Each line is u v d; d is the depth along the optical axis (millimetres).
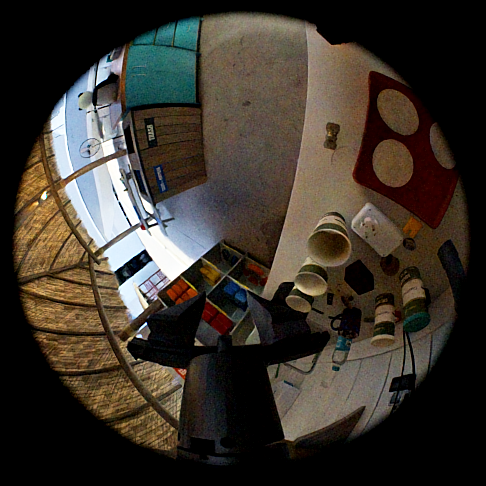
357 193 207
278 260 465
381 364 199
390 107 60
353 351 401
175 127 995
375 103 80
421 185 95
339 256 222
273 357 80
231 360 58
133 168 1101
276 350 85
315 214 294
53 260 1073
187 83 749
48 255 957
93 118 1606
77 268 1865
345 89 99
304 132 203
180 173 1333
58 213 1327
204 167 1564
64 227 1558
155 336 79
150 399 702
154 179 1118
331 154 199
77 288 1489
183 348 81
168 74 546
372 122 109
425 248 128
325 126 172
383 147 117
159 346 77
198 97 997
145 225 2796
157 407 639
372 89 63
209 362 57
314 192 267
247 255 2140
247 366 56
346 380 302
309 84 130
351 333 322
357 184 198
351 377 291
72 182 6306
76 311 1102
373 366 229
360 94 88
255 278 2210
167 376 1415
